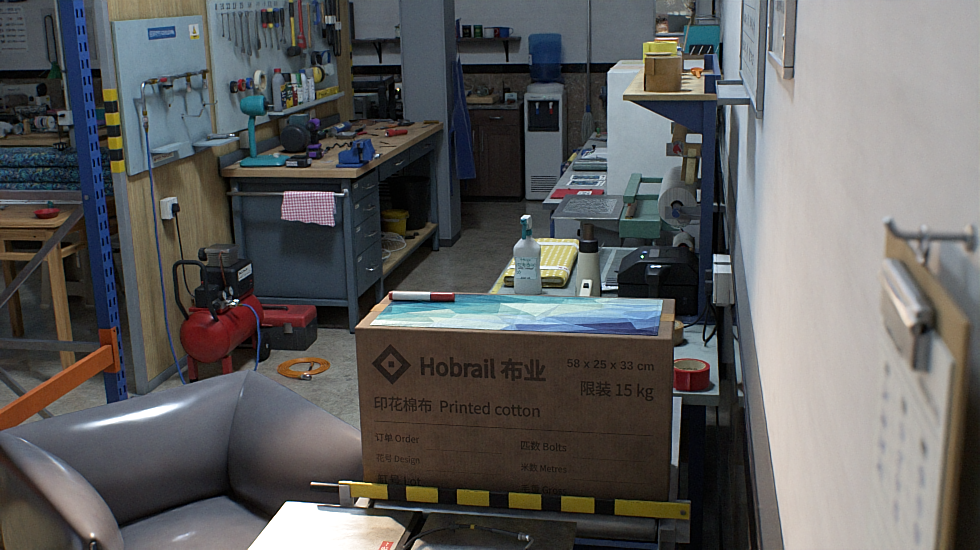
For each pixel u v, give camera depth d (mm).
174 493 2699
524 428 2037
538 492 2065
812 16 1094
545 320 2061
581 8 8837
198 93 5190
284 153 5932
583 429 2015
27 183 5280
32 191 3393
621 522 2037
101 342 3463
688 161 3122
